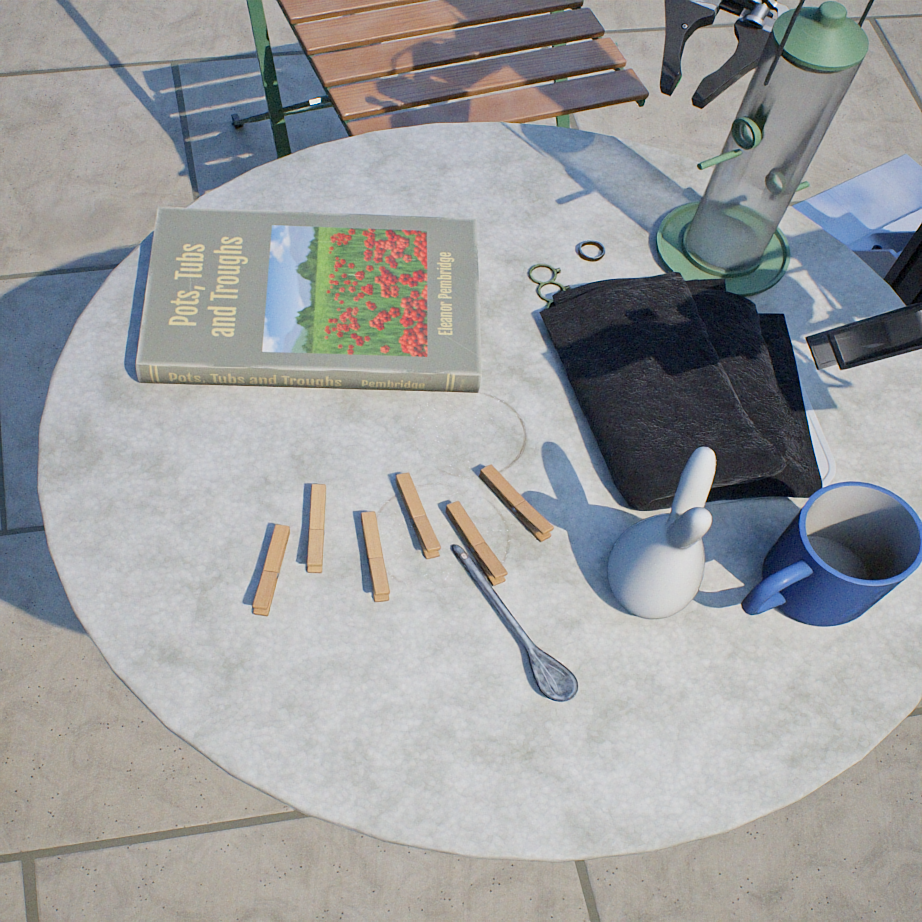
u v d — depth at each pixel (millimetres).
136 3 2198
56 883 1462
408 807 829
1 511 1695
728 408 961
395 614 897
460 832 824
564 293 1032
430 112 1503
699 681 889
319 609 894
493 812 832
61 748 1540
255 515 927
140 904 1457
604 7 2283
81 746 1543
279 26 2194
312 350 969
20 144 2016
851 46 845
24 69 2099
